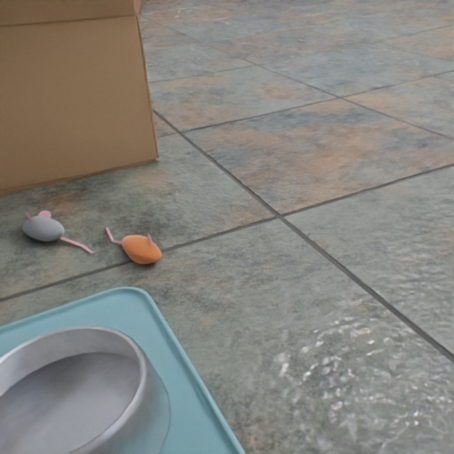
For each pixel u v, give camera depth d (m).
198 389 0.361
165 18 1.862
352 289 0.453
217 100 0.979
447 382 0.362
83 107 0.649
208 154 0.747
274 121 0.858
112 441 0.290
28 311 0.451
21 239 0.559
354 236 0.530
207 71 1.178
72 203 0.628
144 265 0.502
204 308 0.440
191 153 0.752
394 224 0.547
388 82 1.011
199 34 1.574
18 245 0.548
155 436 0.319
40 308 0.454
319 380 0.366
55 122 0.643
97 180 0.683
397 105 0.888
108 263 0.509
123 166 0.710
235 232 0.548
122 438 0.295
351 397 0.353
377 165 0.680
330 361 0.381
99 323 0.430
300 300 0.443
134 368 0.373
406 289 0.451
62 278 0.491
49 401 0.353
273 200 0.609
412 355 0.384
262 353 0.390
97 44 0.623
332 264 0.487
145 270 0.495
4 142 0.628
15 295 0.474
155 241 0.540
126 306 0.447
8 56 0.589
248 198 0.617
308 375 0.370
